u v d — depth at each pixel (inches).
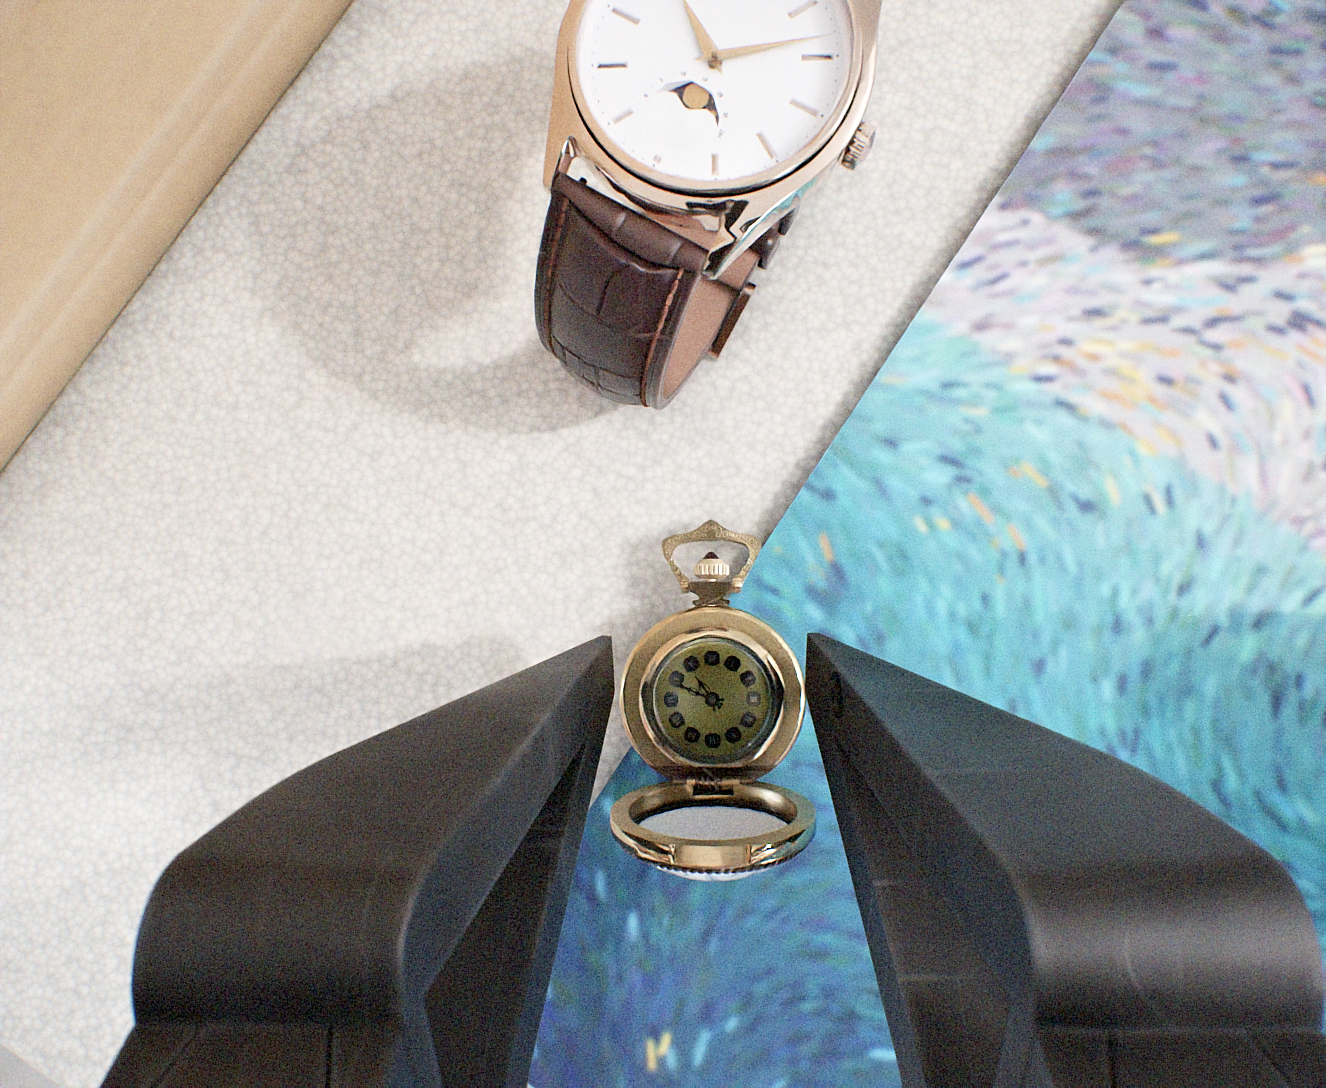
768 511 6.28
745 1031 6.00
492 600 6.35
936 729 3.96
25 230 5.51
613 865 6.09
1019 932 2.74
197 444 6.51
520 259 6.45
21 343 5.97
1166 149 6.12
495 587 6.35
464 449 6.41
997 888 2.89
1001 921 2.87
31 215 5.48
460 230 6.48
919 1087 3.87
